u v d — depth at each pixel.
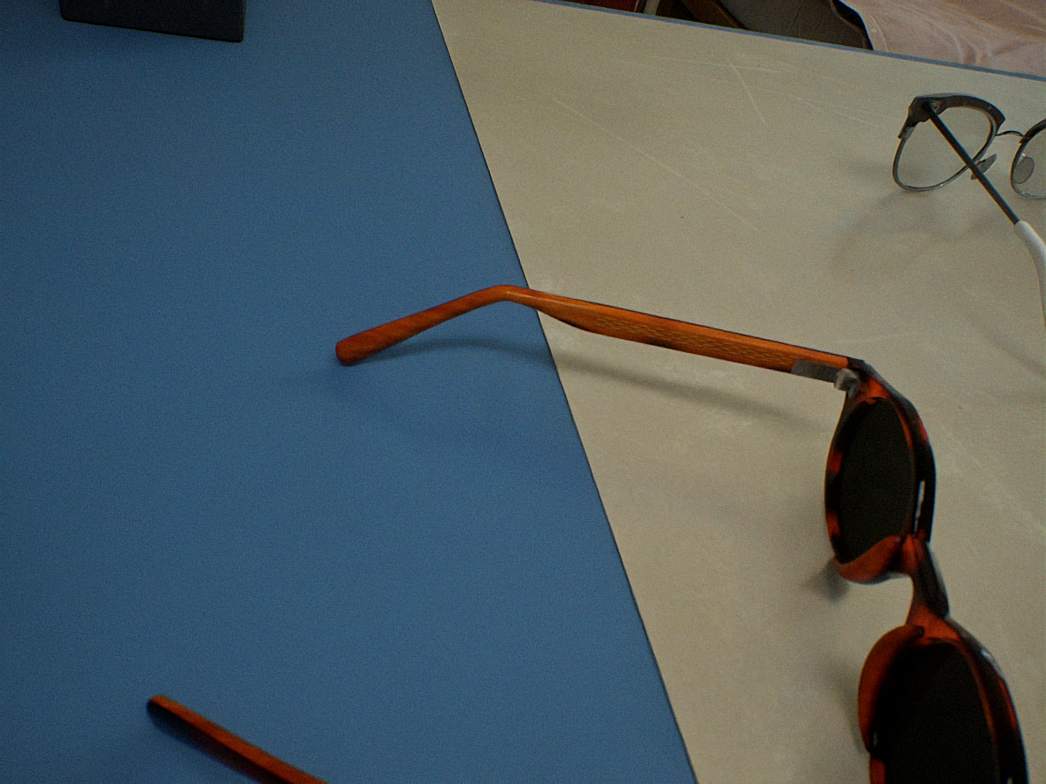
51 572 0.163
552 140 0.349
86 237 0.239
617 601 0.186
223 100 0.316
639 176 0.341
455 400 0.222
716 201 0.339
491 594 0.180
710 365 0.257
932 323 0.304
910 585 0.207
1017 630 0.204
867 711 0.170
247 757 0.129
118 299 0.223
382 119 0.332
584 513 0.203
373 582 0.176
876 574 0.184
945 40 1.603
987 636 0.200
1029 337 0.312
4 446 0.182
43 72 0.303
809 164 0.388
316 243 0.261
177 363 0.211
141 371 0.206
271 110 0.318
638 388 0.241
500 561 0.187
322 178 0.290
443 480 0.201
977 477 0.244
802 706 0.175
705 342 0.220
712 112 0.410
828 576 0.203
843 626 0.193
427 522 0.191
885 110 0.467
